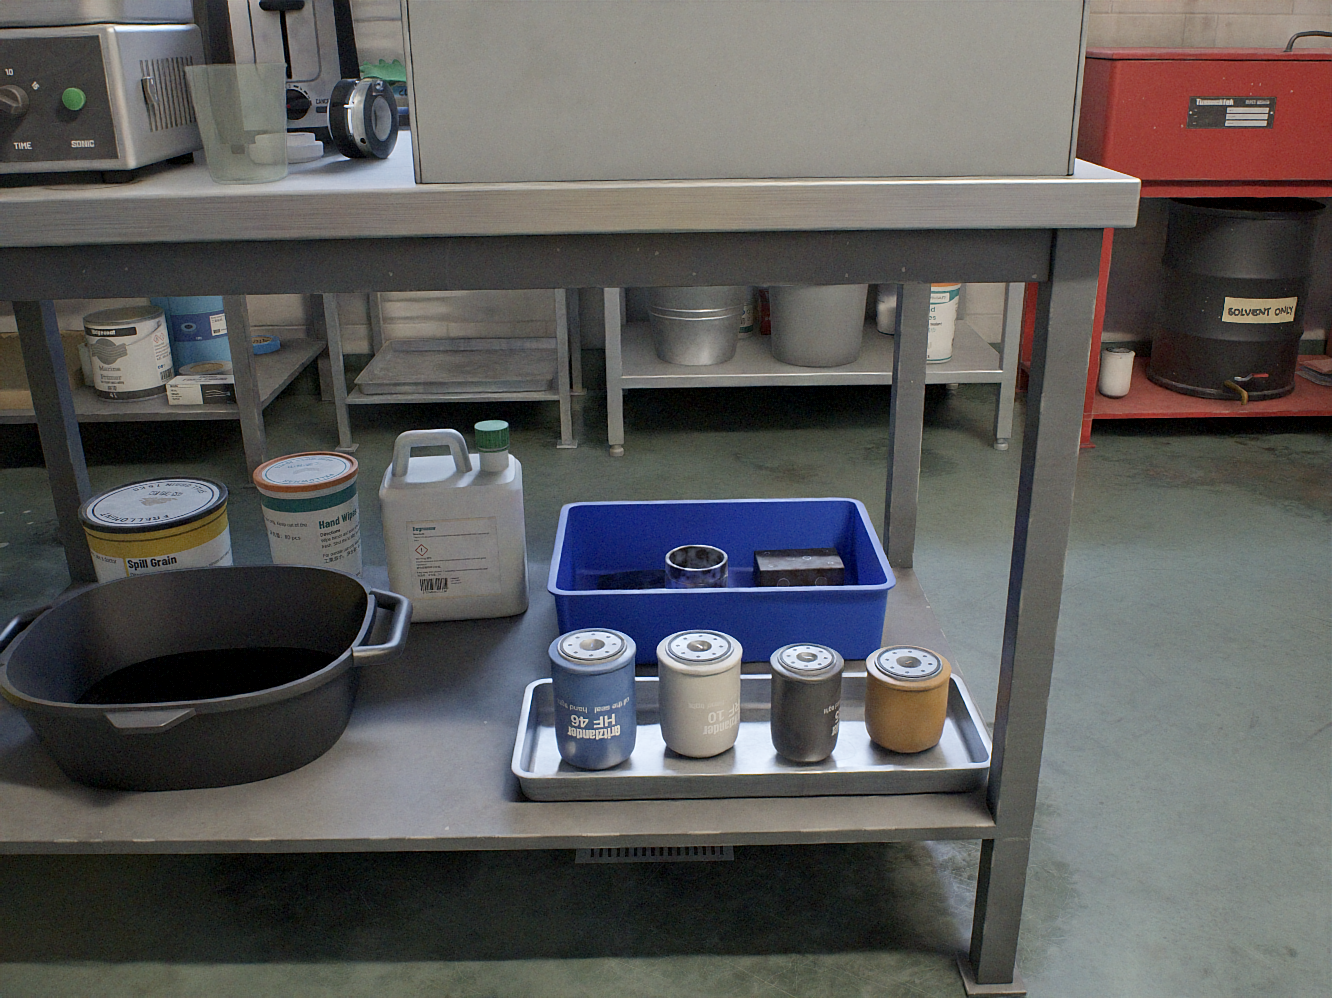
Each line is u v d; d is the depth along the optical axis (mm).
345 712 1367
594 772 1246
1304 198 3286
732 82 950
